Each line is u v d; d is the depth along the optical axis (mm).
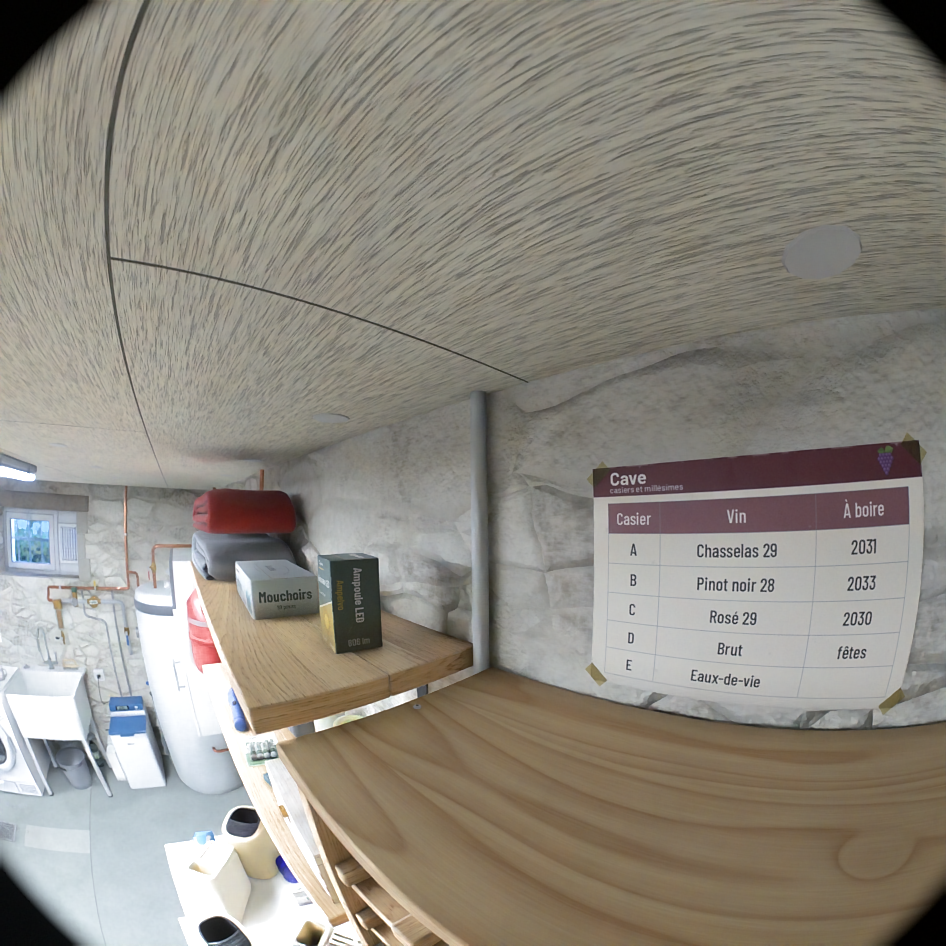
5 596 952
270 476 1124
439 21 51
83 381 250
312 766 198
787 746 167
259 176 106
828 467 199
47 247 74
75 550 1602
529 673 381
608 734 248
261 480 1147
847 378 187
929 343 126
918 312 130
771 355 232
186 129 66
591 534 344
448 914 89
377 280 204
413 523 537
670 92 71
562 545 365
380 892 186
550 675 362
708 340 270
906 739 97
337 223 148
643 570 302
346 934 372
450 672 394
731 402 258
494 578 424
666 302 223
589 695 328
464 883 110
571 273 201
